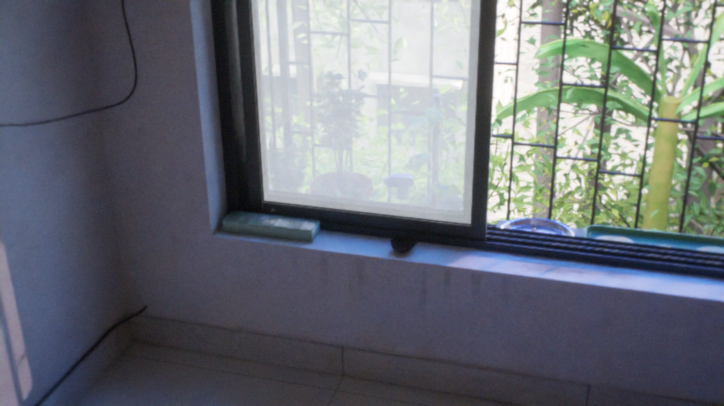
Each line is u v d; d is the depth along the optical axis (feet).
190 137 7.003
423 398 7.211
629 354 6.699
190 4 6.544
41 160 6.483
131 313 7.905
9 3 5.963
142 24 6.716
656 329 6.553
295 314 7.416
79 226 7.048
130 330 7.929
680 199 24.172
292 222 7.359
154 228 7.464
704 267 6.677
